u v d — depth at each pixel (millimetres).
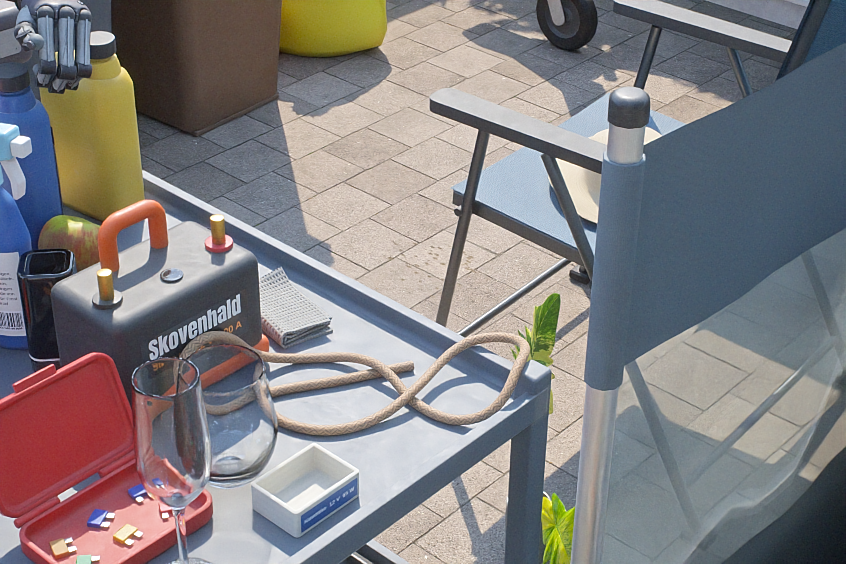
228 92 3824
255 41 3825
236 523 1325
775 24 4460
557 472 2716
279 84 4069
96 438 1349
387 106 3964
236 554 1292
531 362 1467
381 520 1324
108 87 1658
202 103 3762
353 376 1495
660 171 953
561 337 3076
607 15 4502
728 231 1042
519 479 1518
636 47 4307
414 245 3373
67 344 1426
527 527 1545
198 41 3657
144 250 1461
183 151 3736
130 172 1726
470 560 2521
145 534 1302
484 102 2506
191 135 3809
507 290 3223
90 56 1646
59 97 1689
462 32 4380
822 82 1062
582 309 3164
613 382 994
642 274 989
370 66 4173
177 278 1415
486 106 2493
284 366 1523
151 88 3798
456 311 3152
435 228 3437
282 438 1426
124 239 1727
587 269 2455
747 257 1077
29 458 1303
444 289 2736
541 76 4133
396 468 1391
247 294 1468
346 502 1344
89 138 1690
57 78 1546
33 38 1476
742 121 996
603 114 2921
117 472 1349
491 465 2730
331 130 3843
